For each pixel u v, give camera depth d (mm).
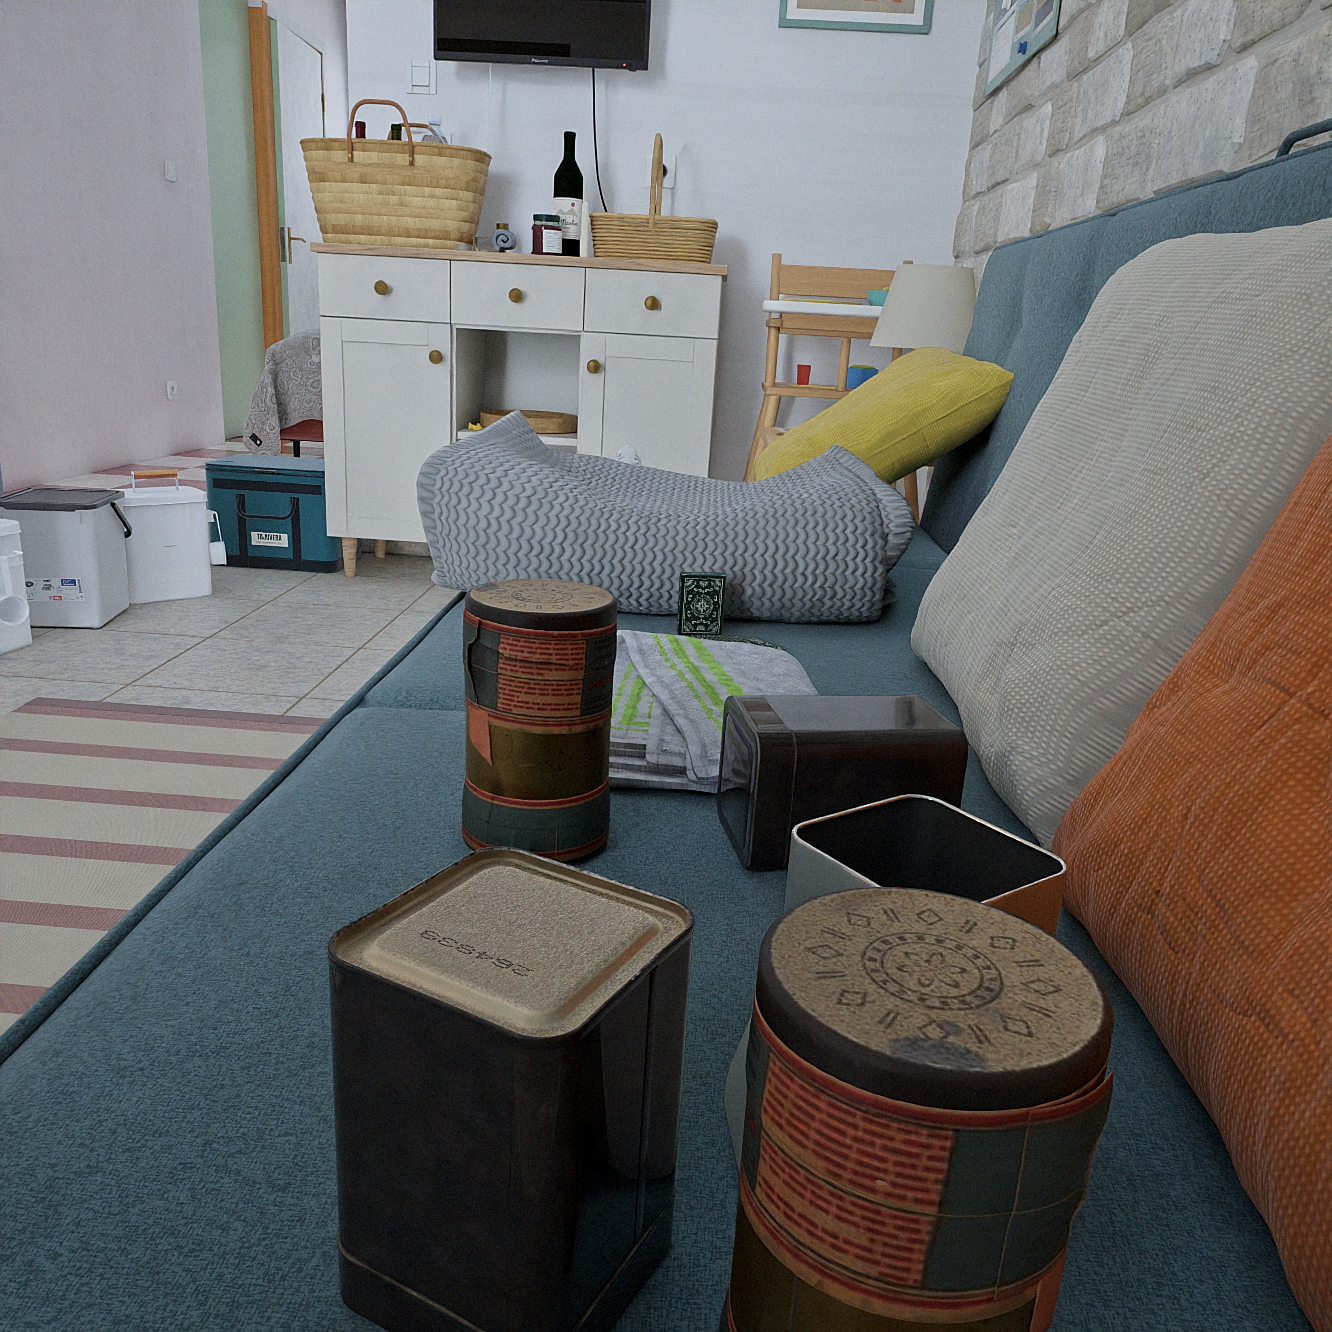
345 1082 283
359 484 2868
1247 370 577
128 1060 404
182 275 5127
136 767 1690
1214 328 624
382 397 2798
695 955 493
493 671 532
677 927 305
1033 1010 231
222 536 3010
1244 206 900
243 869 548
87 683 2058
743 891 552
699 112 2911
